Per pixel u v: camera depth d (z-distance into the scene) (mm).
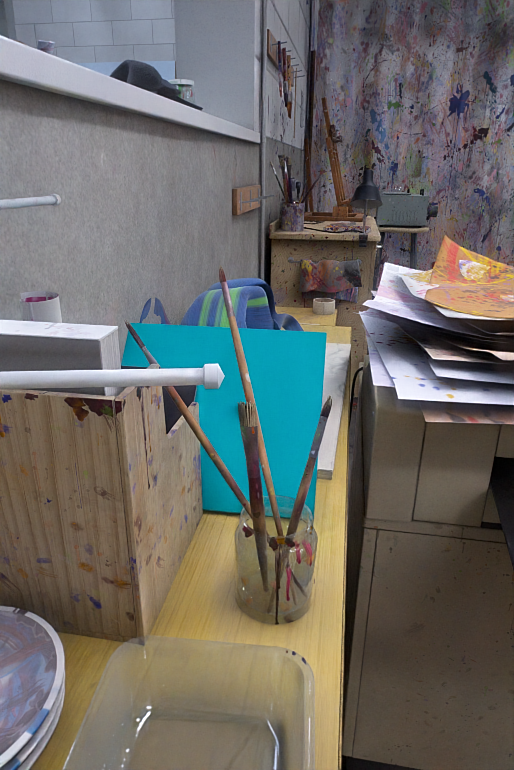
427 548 837
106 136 818
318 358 612
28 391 345
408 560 851
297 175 3568
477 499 784
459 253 1221
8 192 595
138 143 939
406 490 794
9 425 355
